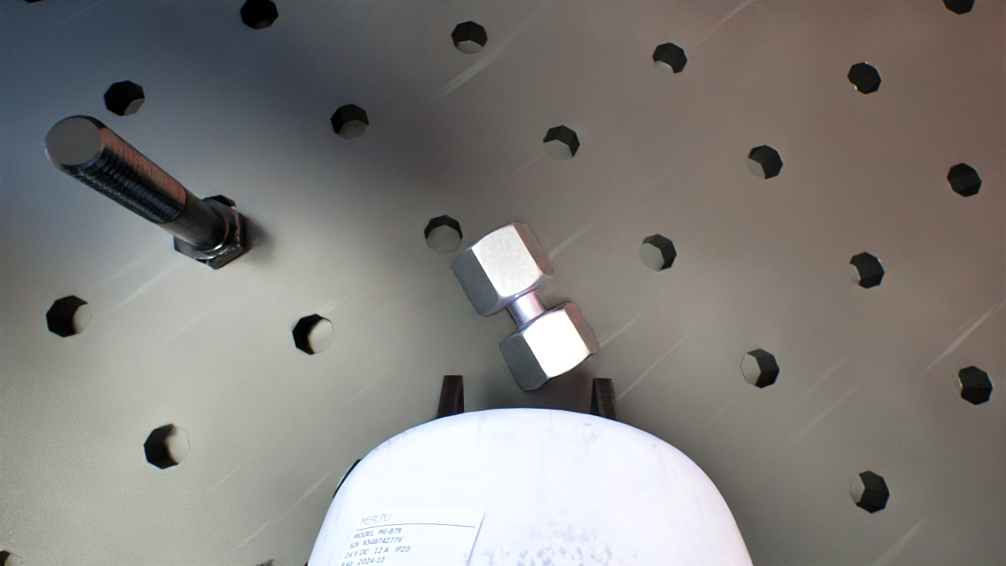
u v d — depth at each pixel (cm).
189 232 16.4
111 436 17.6
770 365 20.1
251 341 18.5
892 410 19.6
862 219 20.9
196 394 18.0
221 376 18.2
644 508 8.7
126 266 18.6
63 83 19.6
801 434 19.2
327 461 18.0
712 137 21.0
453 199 19.8
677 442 18.9
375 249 19.3
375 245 19.3
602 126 20.8
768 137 21.2
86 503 17.3
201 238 17.1
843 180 21.1
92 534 17.1
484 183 20.0
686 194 20.5
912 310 20.4
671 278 19.9
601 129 20.8
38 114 19.3
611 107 20.9
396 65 20.6
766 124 21.3
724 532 9.2
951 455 19.5
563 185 20.2
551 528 8.1
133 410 17.8
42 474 17.3
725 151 21.0
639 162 20.6
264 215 19.2
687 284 19.9
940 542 18.9
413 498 8.9
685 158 20.8
